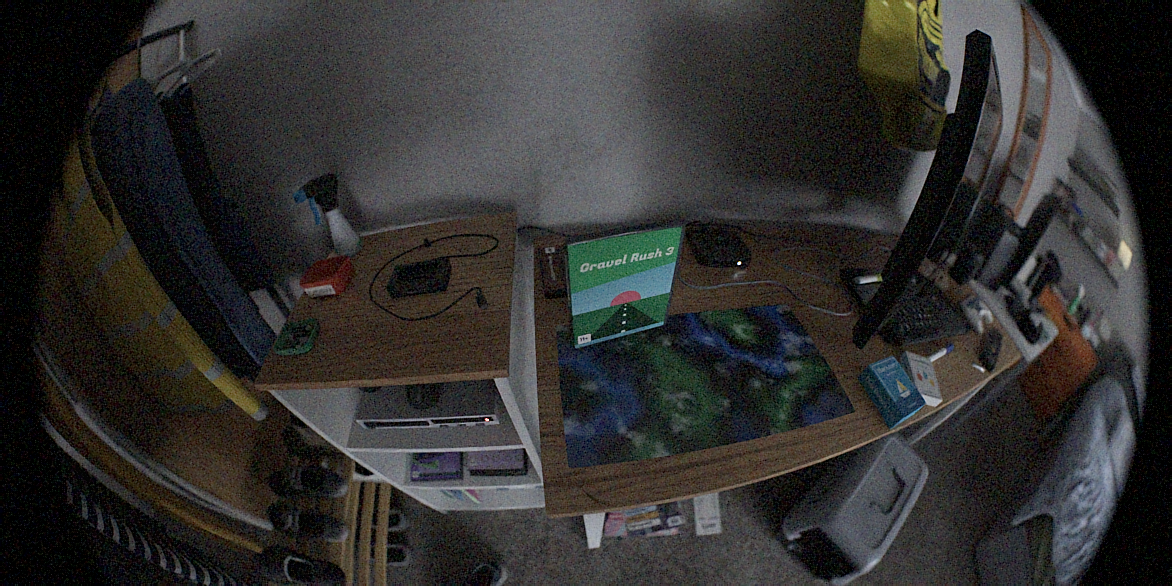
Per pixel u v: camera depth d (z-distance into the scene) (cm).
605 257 35.8
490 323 41.1
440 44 38.6
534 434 57.7
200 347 25.6
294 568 44.3
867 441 33.8
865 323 35.4
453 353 37.7
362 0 27.3
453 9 34.0
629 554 84.8
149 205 15.8
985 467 79.4
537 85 47.7
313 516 55.2
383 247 55.3
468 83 45.3
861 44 24.5
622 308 42.7
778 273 58.0
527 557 84.0
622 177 63.7
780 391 40.1
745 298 52.9
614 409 39.2
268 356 36.8
